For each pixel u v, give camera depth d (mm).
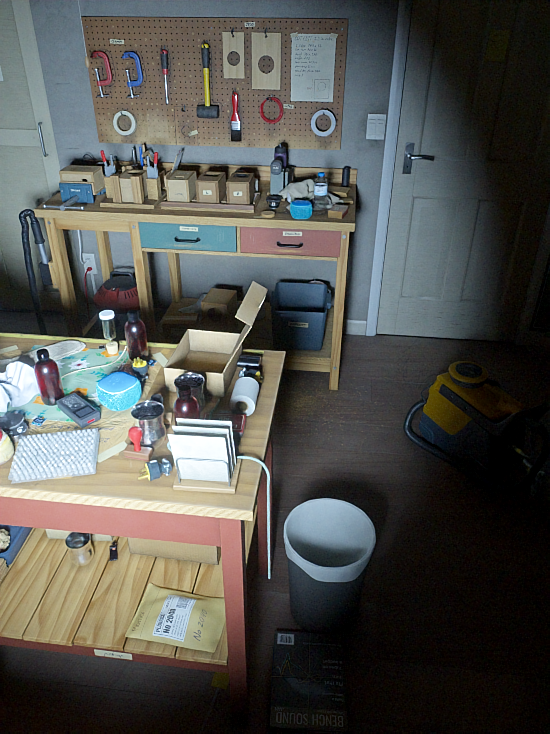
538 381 3050
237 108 2859
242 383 1387
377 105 2807
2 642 1560
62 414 1379
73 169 2671
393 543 2150
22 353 1613
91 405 1409
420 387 3001
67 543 1680
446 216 3050
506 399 2332
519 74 2671
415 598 1955
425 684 1712
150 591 1629
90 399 1430
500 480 2429
